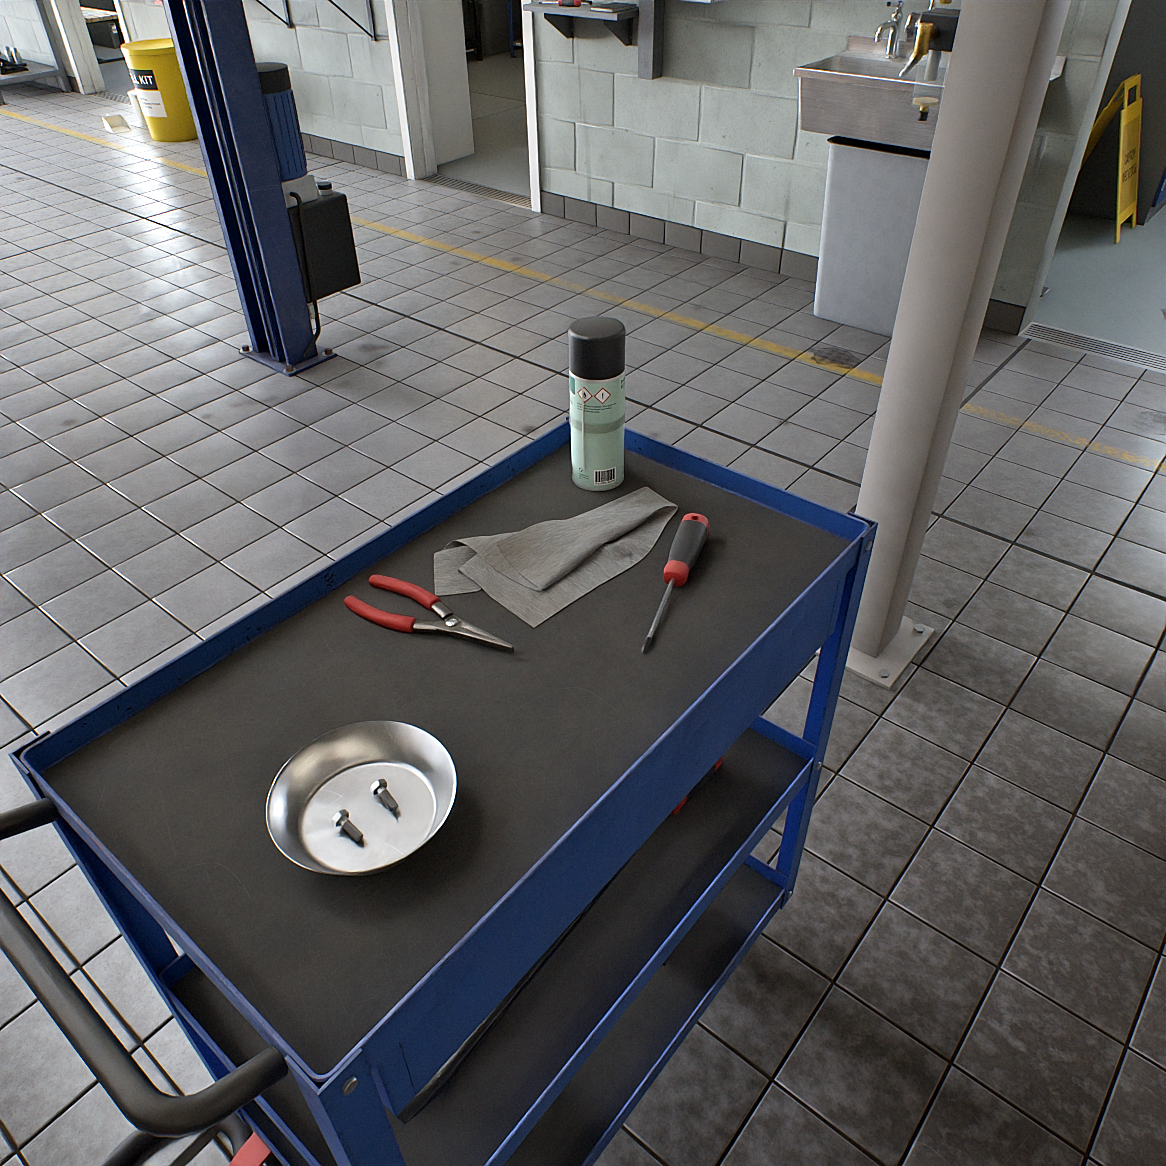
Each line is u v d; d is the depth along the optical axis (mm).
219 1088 571
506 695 863
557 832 744
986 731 1904
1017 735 1894
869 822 1736
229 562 2399
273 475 2723
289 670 894
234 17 2632
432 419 2967
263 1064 592
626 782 753
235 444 2868
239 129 2773
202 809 768
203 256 4174
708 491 1123
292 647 920
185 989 1037
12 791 1831
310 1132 920
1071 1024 1437
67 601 2288
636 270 3941
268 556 2416
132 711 851
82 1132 1343
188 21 2640
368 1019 629
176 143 5753
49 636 2188
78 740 819
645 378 3161
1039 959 1520
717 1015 1458
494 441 2852
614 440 1089
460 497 1095
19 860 1706
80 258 4185
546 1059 970
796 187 3642
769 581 986
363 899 700
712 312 3583
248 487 2675
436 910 692
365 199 4787
